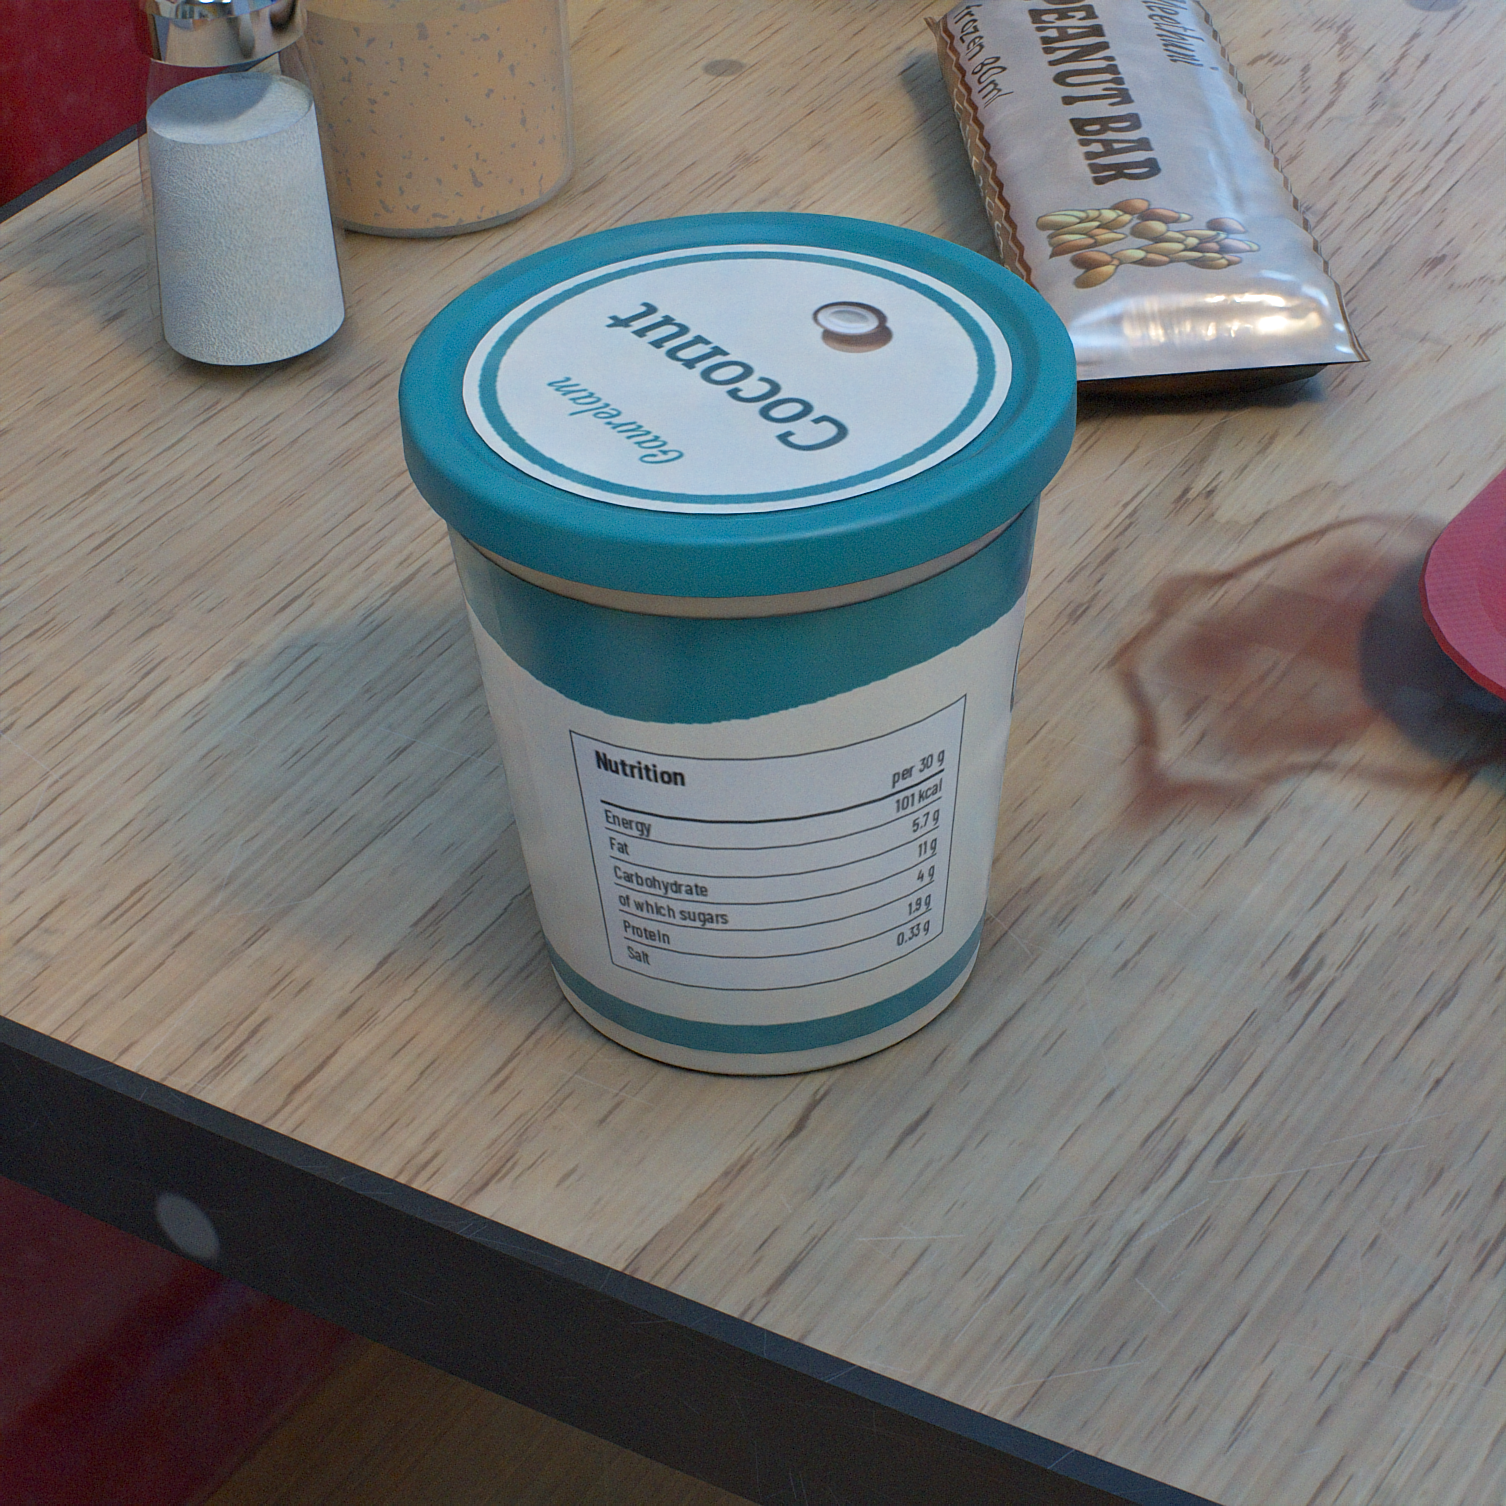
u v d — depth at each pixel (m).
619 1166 0.533
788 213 0.556
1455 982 0.564
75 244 0.780
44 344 0.743
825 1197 0.527
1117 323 0.697
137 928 0.582
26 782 0.615
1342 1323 0.503
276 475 0.697
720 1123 0.541
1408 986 0.563
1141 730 0.621
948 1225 0.521
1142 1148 0.534
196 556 0.674
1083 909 0.581
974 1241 0.519
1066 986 0.565
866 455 0.499
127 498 0.692
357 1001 0.566
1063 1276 0.512
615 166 0.803
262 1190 0.541
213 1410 0.938
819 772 0.511
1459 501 0.680
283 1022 0.562
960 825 0.536
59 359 0.738
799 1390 0.499
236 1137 0.539
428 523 0.681
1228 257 0.706
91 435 0.712
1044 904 0.583
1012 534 0.511
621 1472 1.249
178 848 0.599
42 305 0.757
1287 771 0.611
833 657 0.499
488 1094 0.547
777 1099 0.545
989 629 0.517
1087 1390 0.493
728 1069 0.547
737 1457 0.514
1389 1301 0.506
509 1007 0.564
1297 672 0.634
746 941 0.529
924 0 0.873
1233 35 0.854
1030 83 0.776
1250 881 0.586
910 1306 0.508
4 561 0.674
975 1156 0.534
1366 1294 0.507
